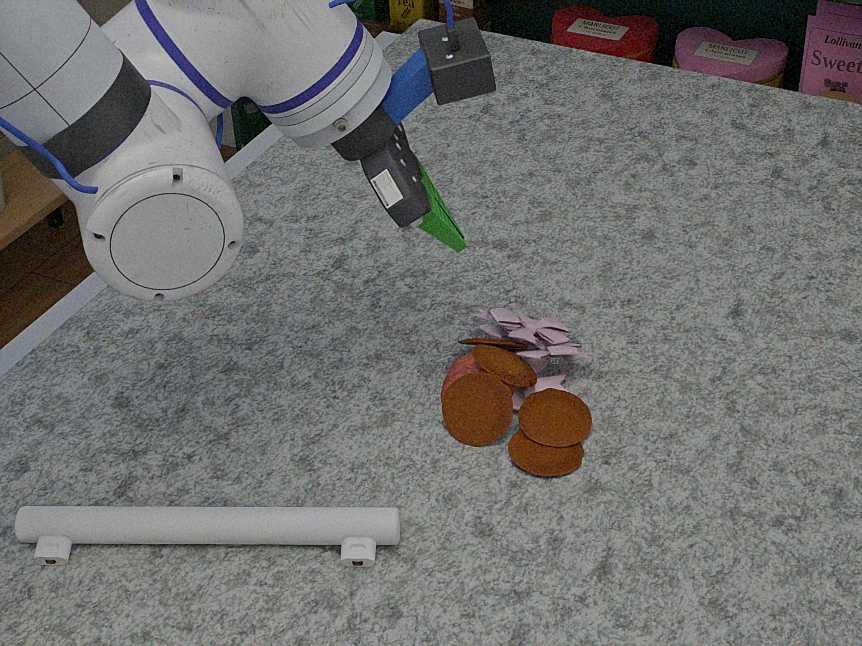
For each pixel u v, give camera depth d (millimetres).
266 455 1087
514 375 1103
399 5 2430
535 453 1072
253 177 1444
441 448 1089
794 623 935
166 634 940
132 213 771
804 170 1429
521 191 1408
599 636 930
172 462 1083
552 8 2411
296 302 1257
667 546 996
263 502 1044
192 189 775
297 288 1275
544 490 1047
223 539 993
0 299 2555
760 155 1456
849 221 1347
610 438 1094
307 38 902
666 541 1000
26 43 718
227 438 1105
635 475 1058
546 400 1109
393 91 979
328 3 913
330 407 1133
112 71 762
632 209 1374
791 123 1512
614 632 932
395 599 961
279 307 1251
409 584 972
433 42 977
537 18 2437
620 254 1309
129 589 975
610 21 2246
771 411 1116
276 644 931
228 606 959
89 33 751
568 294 1257
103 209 766
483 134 1509
